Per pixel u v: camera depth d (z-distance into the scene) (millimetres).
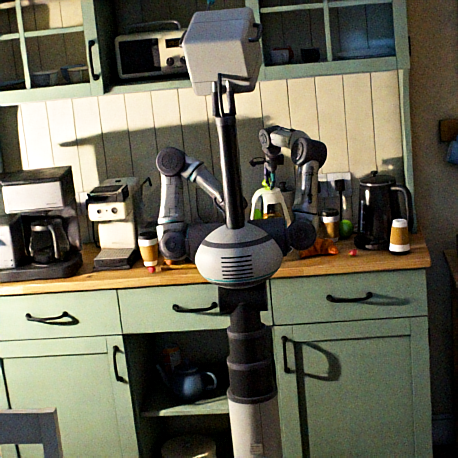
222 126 2797
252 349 2954
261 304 2927
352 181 3581
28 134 3639
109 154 3633
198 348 3803
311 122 3539
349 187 3579
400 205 3589
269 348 3778
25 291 3294
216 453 3726
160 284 3246
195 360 3817
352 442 3372
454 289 3586
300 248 2896
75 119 3610
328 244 3278
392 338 3262
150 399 3546
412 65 3485
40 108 3610
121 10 3493
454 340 3665
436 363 3765
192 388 3461
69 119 3612
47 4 3509
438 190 3593
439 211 3612
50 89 3273
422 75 3491
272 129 3127
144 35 3313
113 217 3328
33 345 3371
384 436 3356
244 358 2961
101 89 3259
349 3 3122
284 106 3533
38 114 3617
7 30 3546
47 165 3664
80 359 3378
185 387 3459
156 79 3355
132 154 3625
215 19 2784
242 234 2849
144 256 3347
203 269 2870
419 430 3330
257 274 2836
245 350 2954
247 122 3559
